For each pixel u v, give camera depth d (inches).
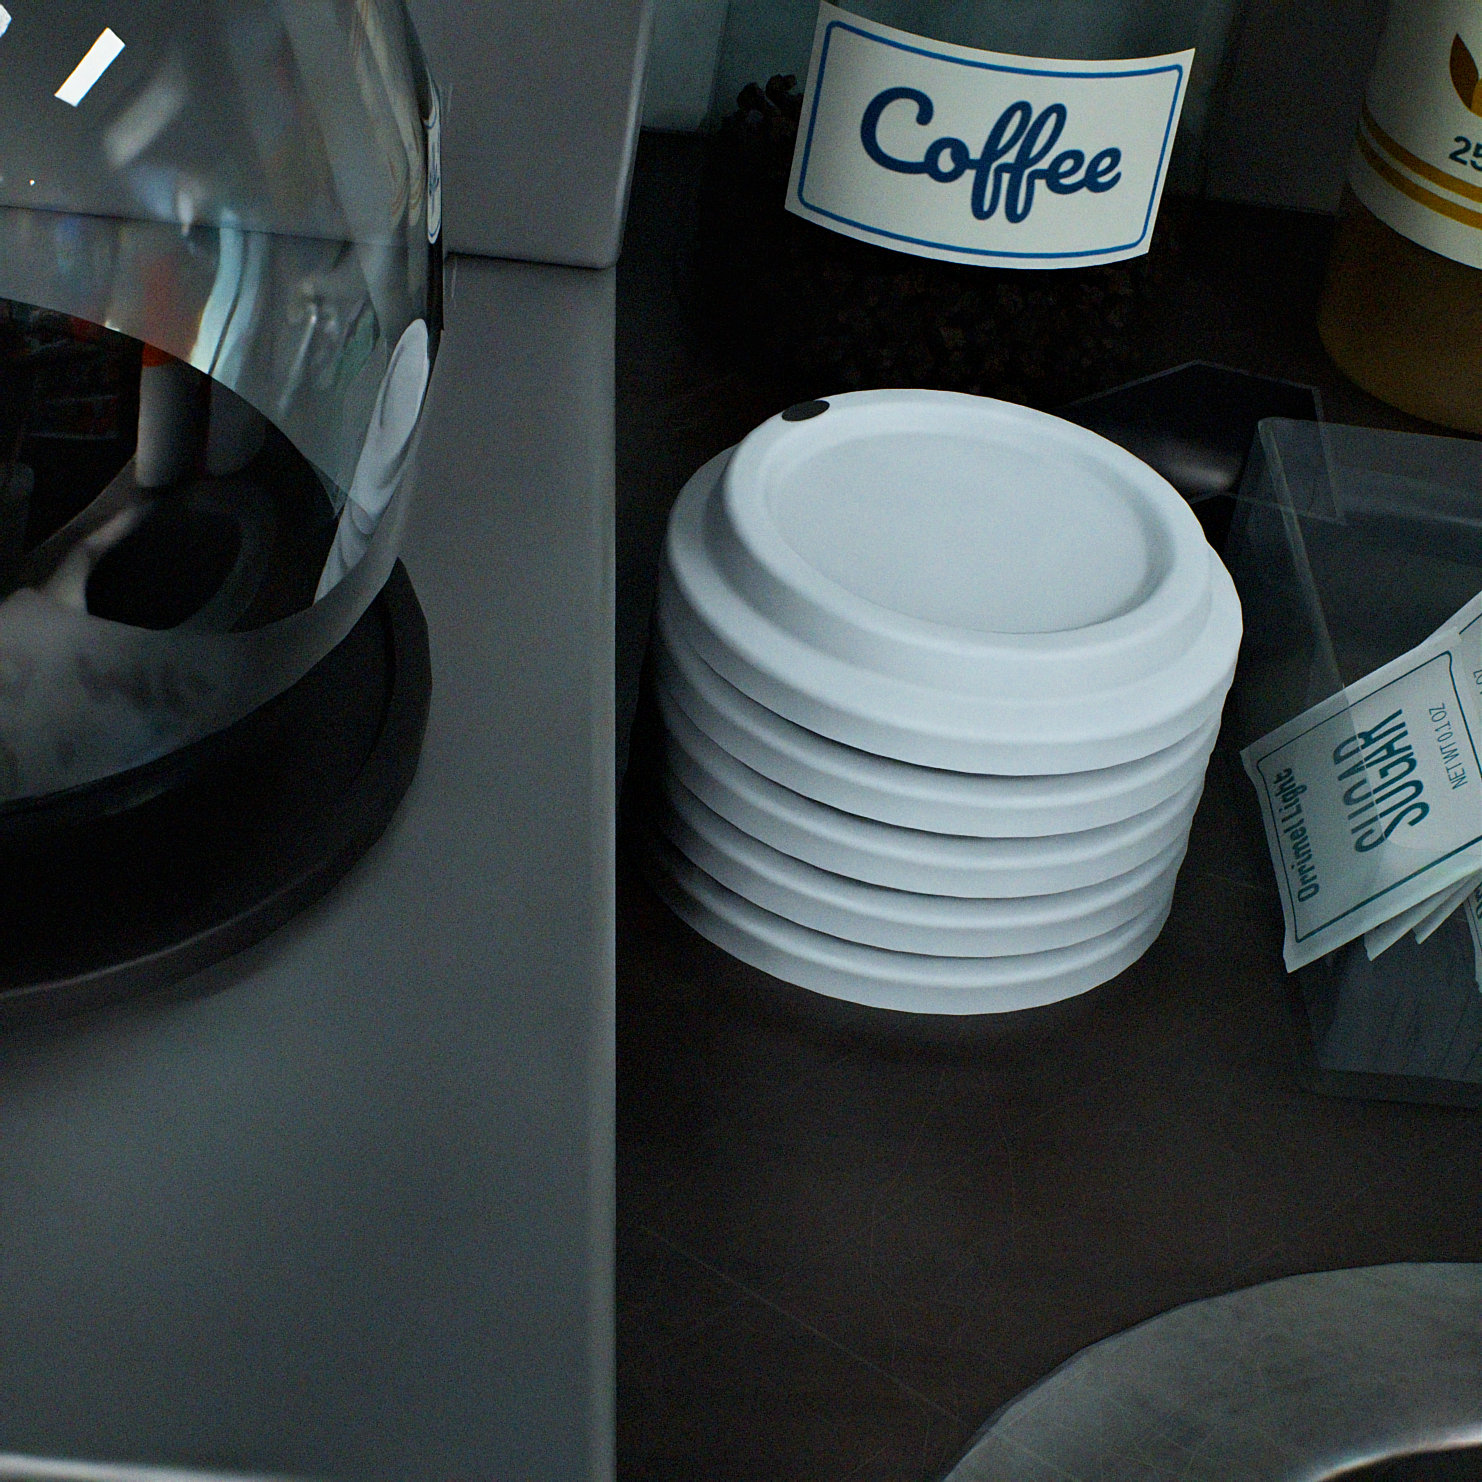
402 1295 16.67
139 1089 17.50
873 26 27.31
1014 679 22.41
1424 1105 23.52
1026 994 23.69
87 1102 17.38
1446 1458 21.09
